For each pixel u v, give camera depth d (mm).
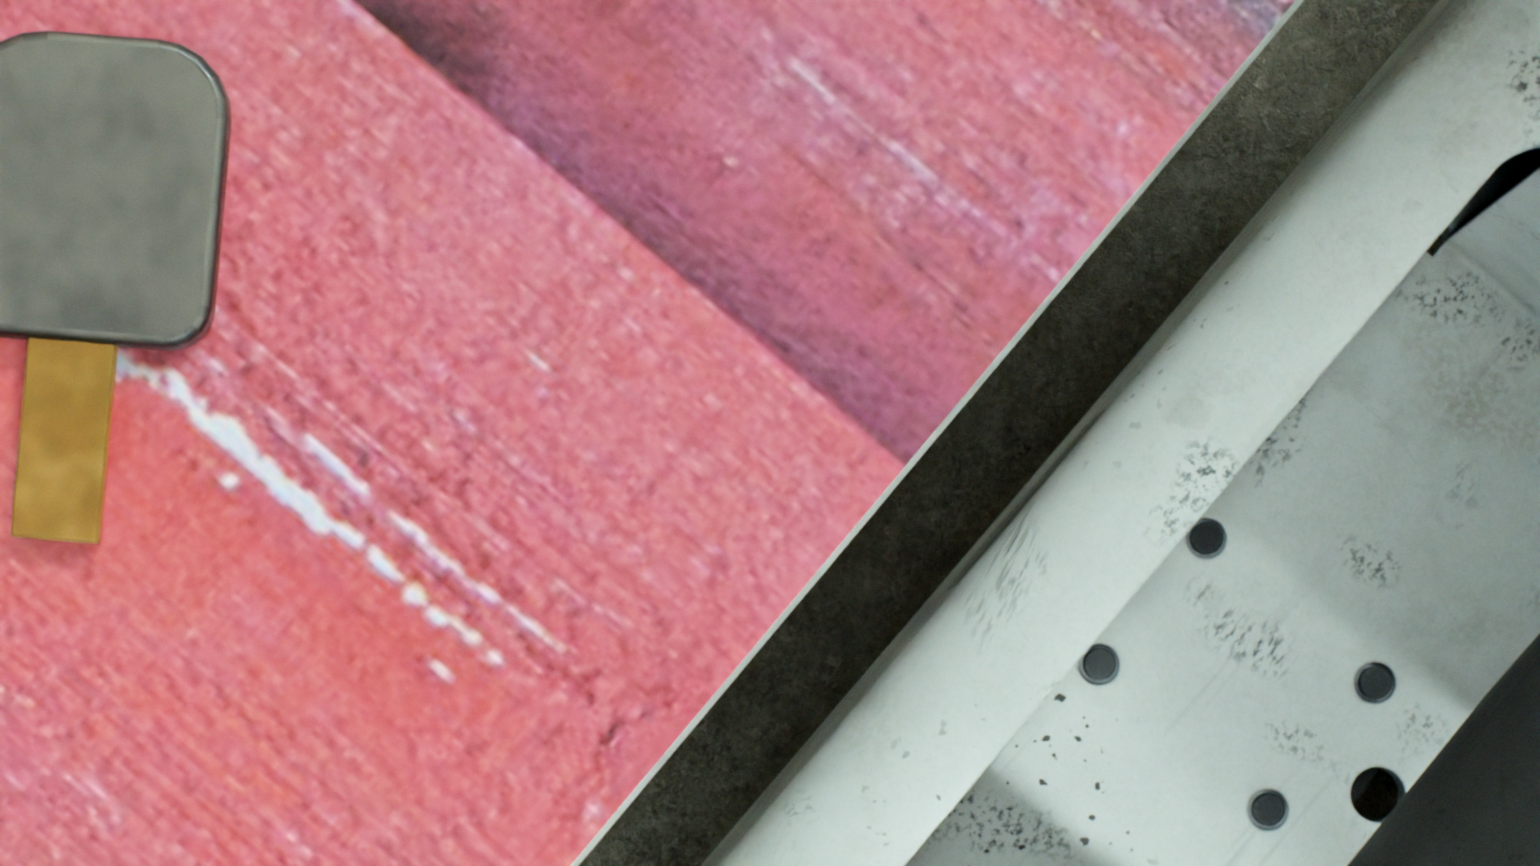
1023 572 840
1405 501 996
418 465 418
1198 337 846
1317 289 839
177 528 417
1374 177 843
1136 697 993
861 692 879
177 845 415
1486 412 997
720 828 1208
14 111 415
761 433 418
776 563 417
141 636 416
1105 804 991
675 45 420
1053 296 443
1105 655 991
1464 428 997
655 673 416
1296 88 1222
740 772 1209
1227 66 420
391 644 416
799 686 1211
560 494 417
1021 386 1216
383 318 419
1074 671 993
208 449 418
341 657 416
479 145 420
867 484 417
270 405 418
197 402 418
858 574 1213
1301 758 992
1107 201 419
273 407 418
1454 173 839
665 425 418
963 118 420
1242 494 996
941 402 418
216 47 420
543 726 416
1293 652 993
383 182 419
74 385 414
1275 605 994
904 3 421
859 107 420
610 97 420
